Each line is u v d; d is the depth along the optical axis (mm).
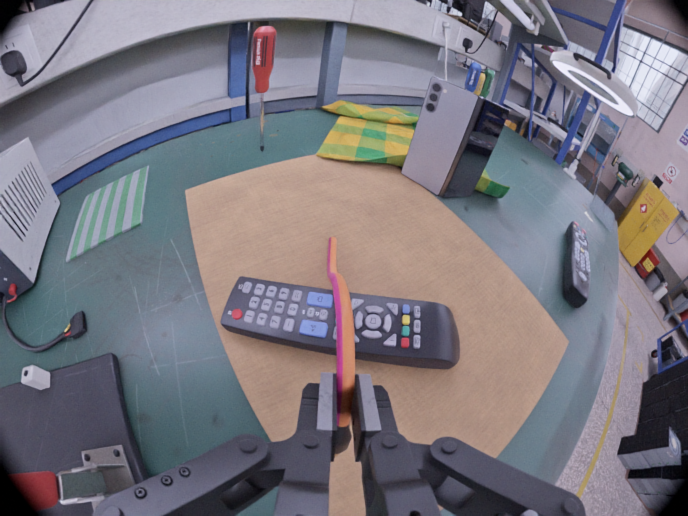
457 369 179
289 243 245
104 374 110
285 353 174
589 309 240
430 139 302
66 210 226
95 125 307
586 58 170
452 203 339
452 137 280
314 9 343
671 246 1244
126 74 287
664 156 1078
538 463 113
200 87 445
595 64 162
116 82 281
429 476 52
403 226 283
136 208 249
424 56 702
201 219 250
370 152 389
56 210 210
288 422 140
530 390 163
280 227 257
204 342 169
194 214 254
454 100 251
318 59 560
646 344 965
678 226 1100
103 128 330
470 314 216
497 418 148
